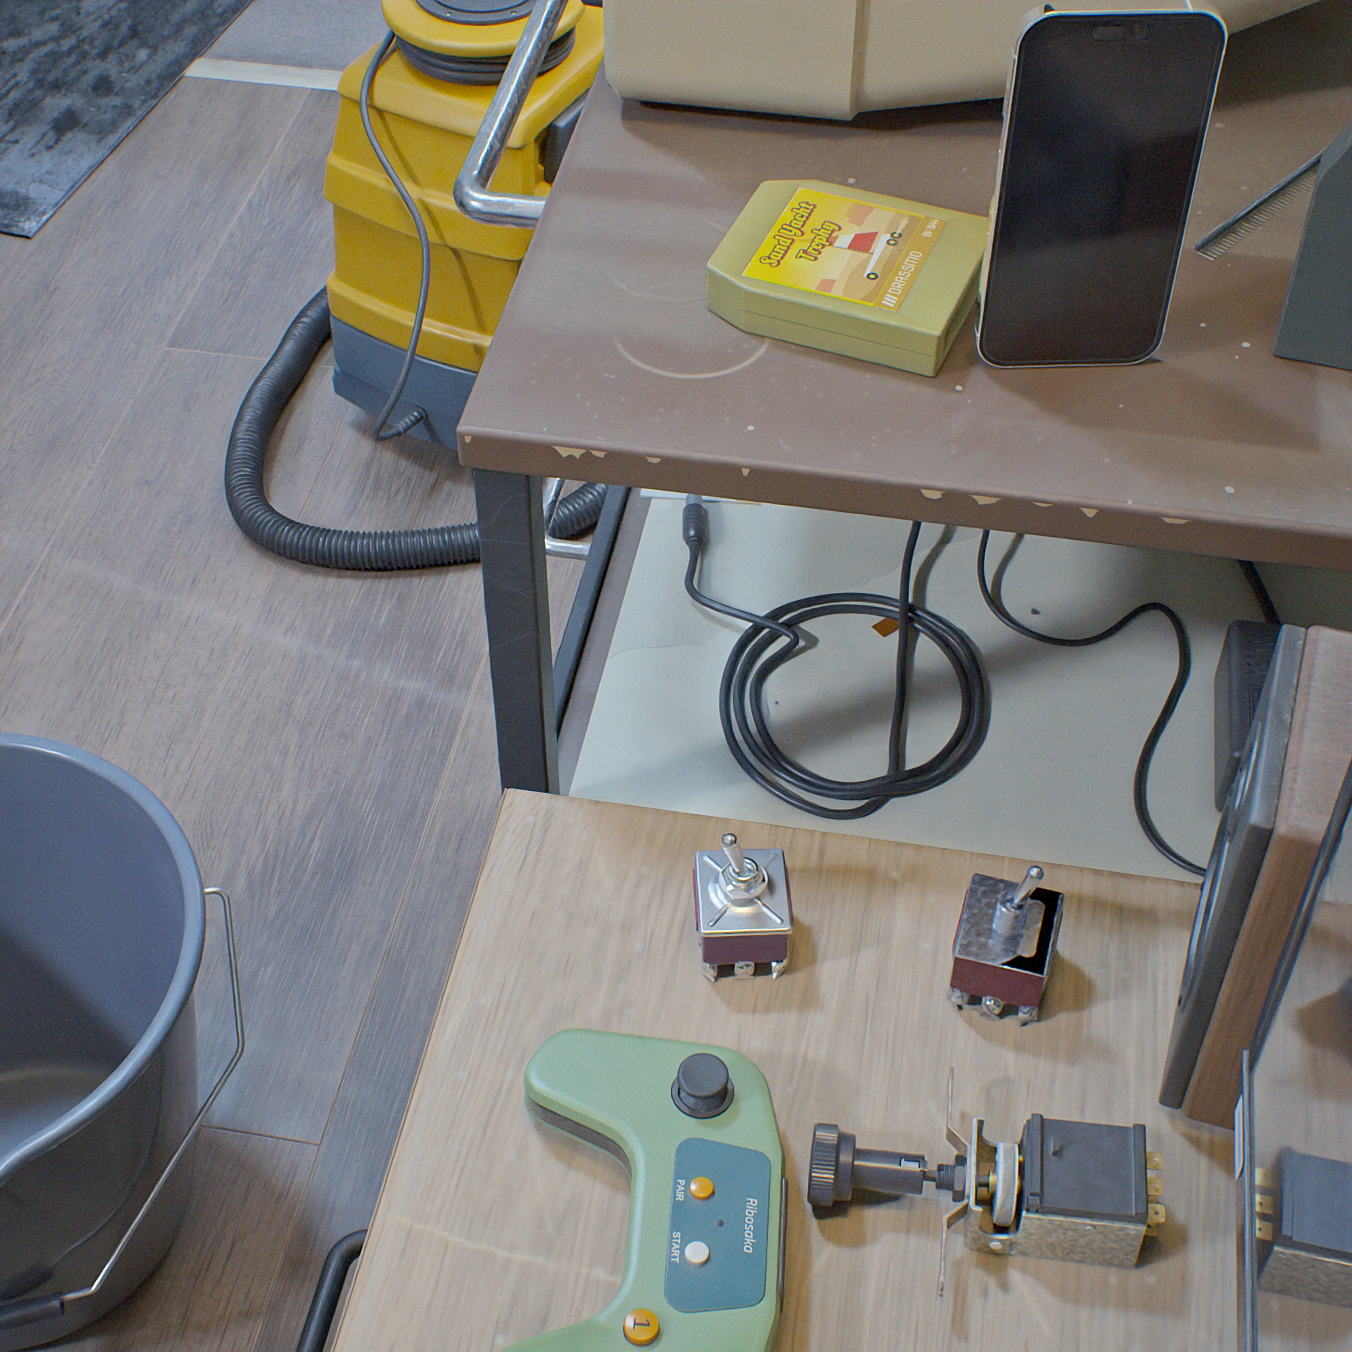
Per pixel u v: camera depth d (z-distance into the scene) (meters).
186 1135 1.157
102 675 1.622
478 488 0.792
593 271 0.836
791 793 0.974
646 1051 0.737
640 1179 0.703
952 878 0.825
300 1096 1.359
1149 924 0.810
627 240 0.851
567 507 1.710
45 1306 1.142
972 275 0.801
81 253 2.013
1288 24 0.973
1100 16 0.686
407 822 1.519
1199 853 0.949
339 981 1.422
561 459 0.769
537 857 0.832
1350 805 0.558
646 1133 0.714
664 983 0.790
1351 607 1.060
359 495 1.769
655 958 0.798
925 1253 0.713
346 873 1.487
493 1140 0.743
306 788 1.542
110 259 2.006
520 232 1.591
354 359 1.746
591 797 0.972
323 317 1.897
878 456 0.757
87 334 1.924
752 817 0.963
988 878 0.783
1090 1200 0.690
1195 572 1.078
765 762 0.982
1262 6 0.868
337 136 1.635
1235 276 0.834
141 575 1.700
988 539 1.095
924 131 0.908
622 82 0.894
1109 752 0.992
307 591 1.687
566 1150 0.740
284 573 1.702
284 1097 1.358
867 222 0.824
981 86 0.879
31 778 1.215
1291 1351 0.545
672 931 0.807
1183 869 0.943
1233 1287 0.704
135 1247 1.198
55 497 1.767
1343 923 0.551
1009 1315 0.697
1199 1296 0.702
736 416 0.773
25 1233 1.092
